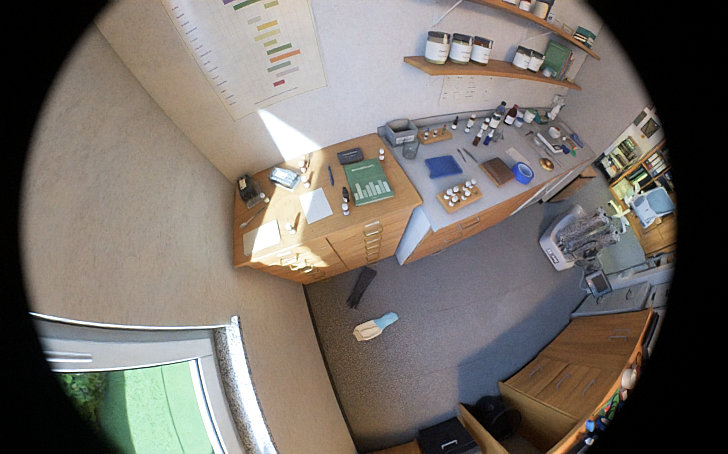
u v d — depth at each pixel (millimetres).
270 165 851
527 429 451
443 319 1209
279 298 960
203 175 616
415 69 588
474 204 642
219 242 623
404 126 831
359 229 723
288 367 712
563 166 658
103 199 195
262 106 571
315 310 1379
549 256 1178
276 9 290
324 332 1293
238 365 446
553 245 1106
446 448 551
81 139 126
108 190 209
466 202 628
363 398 1021
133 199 281
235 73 423
